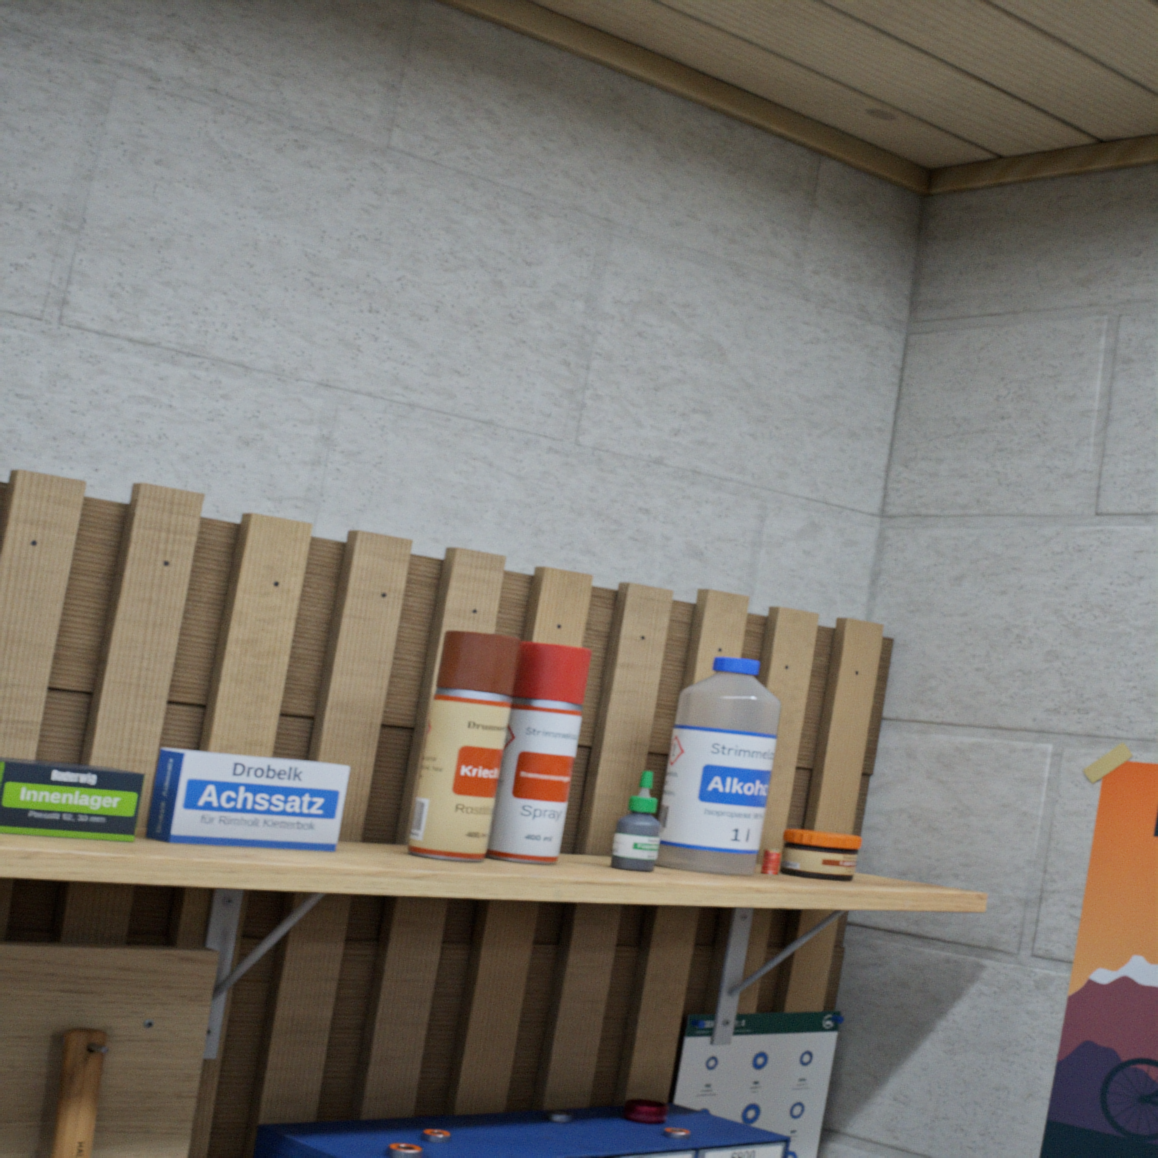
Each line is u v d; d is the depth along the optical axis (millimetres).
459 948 1614
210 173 1490
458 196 1649
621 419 1775
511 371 1691
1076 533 1831
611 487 1769
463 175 1654
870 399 1999
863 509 1995
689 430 1831
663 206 1804
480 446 1670
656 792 1762
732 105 1838
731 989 1798
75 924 1368
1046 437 1877
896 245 2023
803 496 1936
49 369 1408
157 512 1406
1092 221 1884
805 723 1883
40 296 1401
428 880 1323
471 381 1663
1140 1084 1657
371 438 1596
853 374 1981
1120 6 1526
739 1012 1813
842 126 1927
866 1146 1863
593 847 1689
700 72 1810
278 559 1475
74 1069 1292
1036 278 1922
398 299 1611
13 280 1386
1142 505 1782
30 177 1392
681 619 1772
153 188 1458
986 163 1976
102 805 1251
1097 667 1784
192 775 1306
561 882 1401
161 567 1410
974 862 1840
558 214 1724
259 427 1527
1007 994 1781
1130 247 1845
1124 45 1611
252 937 1487
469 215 1657
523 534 1703
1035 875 1789
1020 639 1854
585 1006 1687
